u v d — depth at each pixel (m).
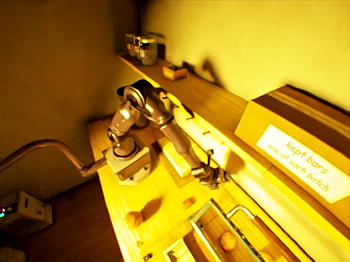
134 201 0.662
